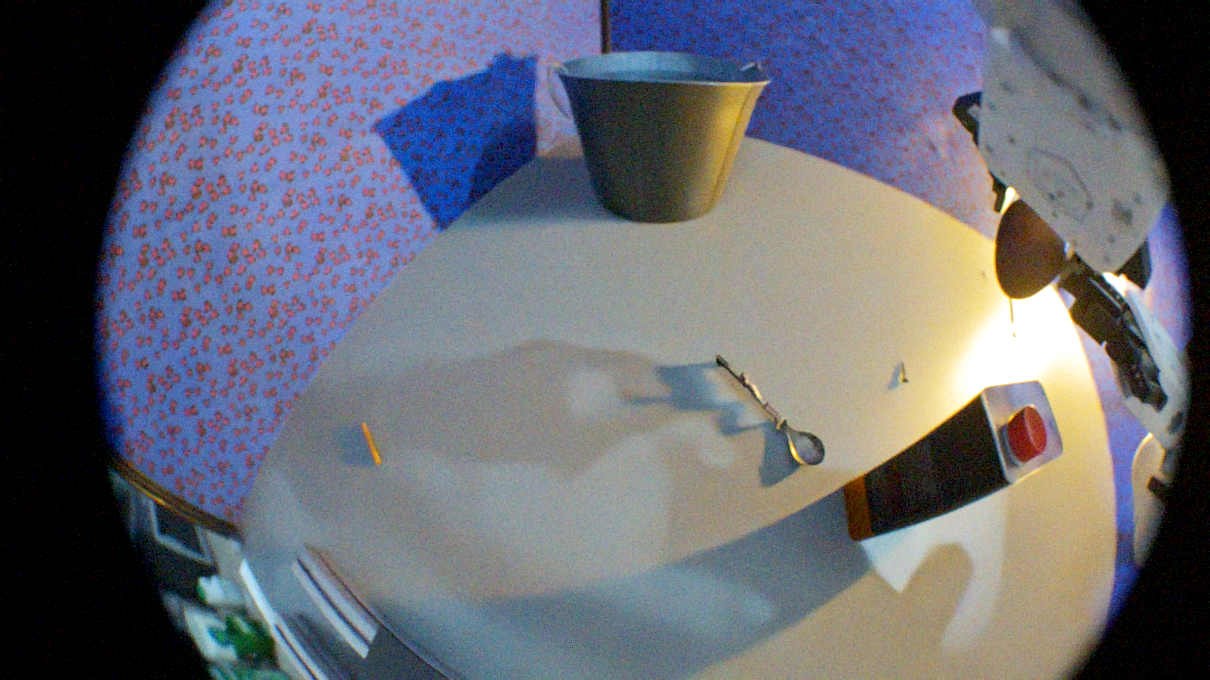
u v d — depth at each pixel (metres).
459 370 0.365
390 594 0.206
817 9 0.459
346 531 0.235
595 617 0.222
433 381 0.355
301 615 0.152
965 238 0.604
